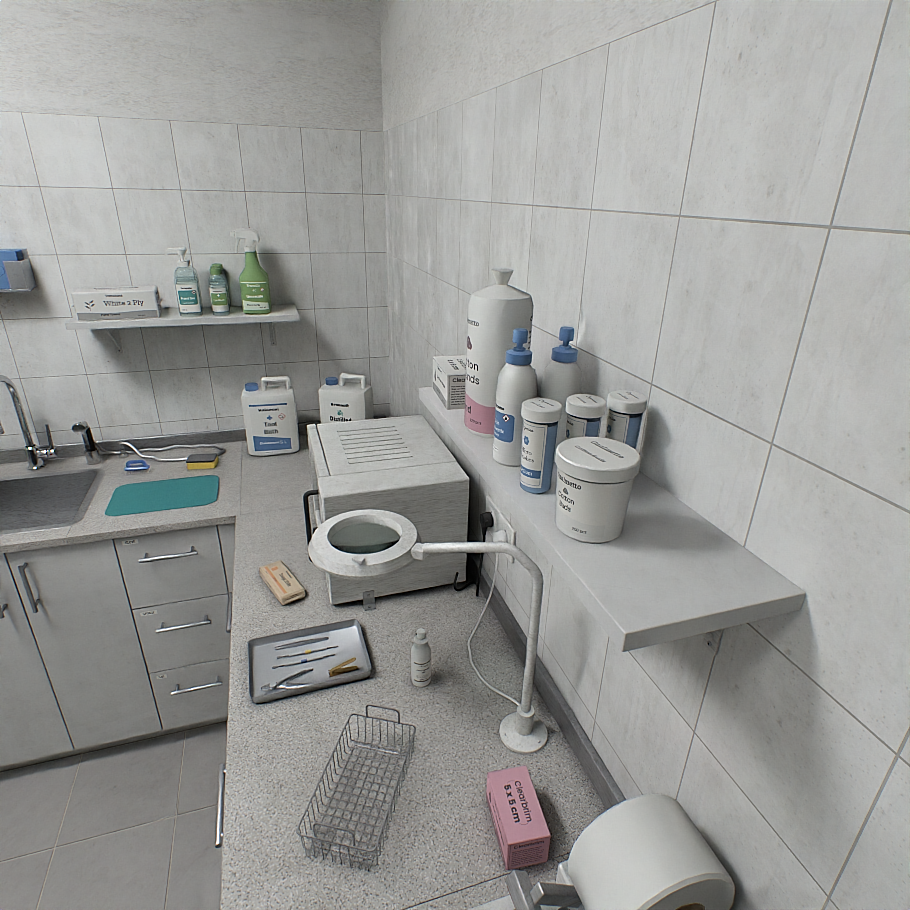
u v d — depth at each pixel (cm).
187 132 186.1
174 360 212.0
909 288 43.9
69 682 184.9
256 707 112.9
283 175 199.2
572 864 69.9
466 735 108.3
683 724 76.2
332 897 83.0
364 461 142.4
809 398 53.1
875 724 50.3
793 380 54.5
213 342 213.7
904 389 45.0
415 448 150.9
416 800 96.5
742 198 57.8
